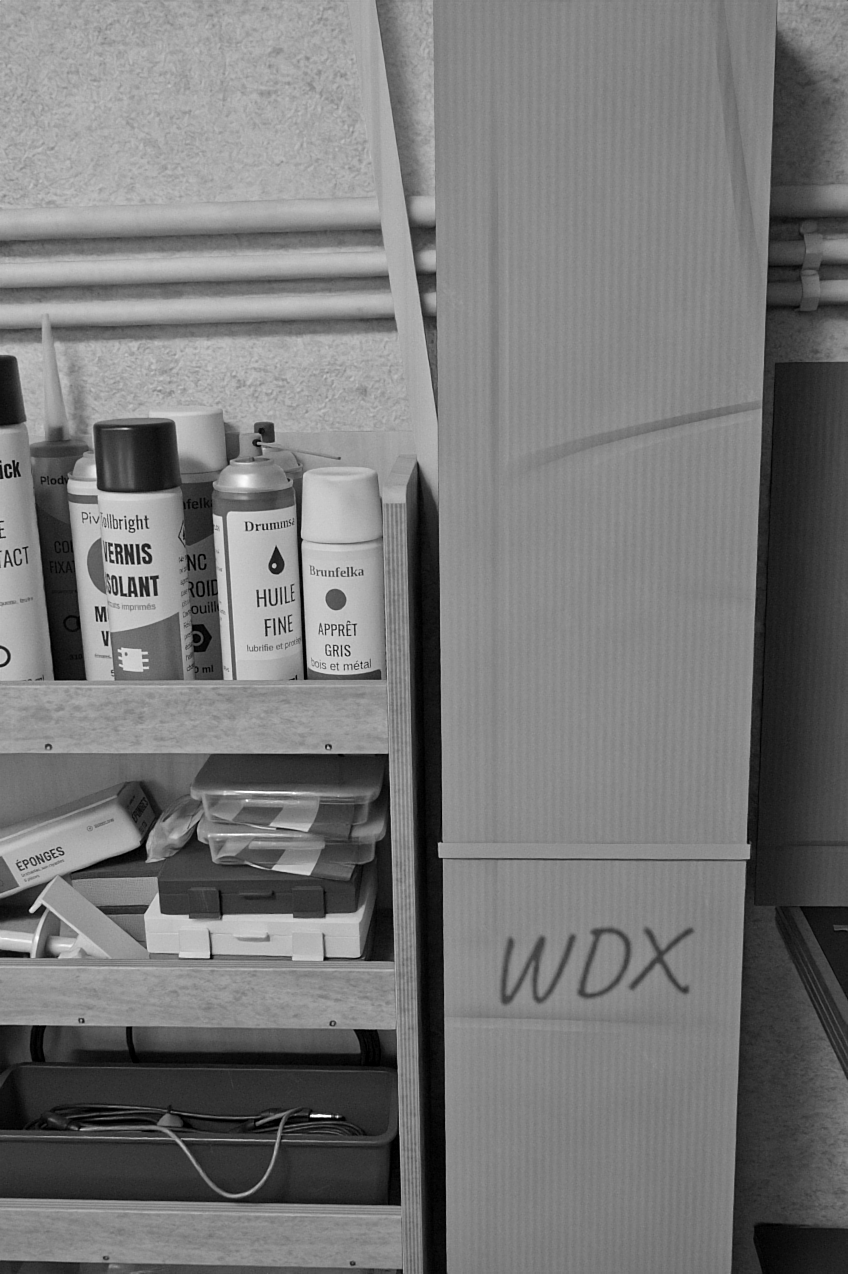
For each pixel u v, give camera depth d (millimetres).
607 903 942
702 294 858
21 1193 1098
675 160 843
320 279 1026
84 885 1109
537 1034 965
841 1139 1234
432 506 1031
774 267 1006
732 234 849
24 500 932
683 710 912
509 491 889
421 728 1075
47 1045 1235
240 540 911
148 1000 1003
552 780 927
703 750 917
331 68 980
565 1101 974
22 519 932
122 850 1093
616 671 909
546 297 863
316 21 971
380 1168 1071
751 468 878
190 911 1010
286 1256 1068
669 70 832
